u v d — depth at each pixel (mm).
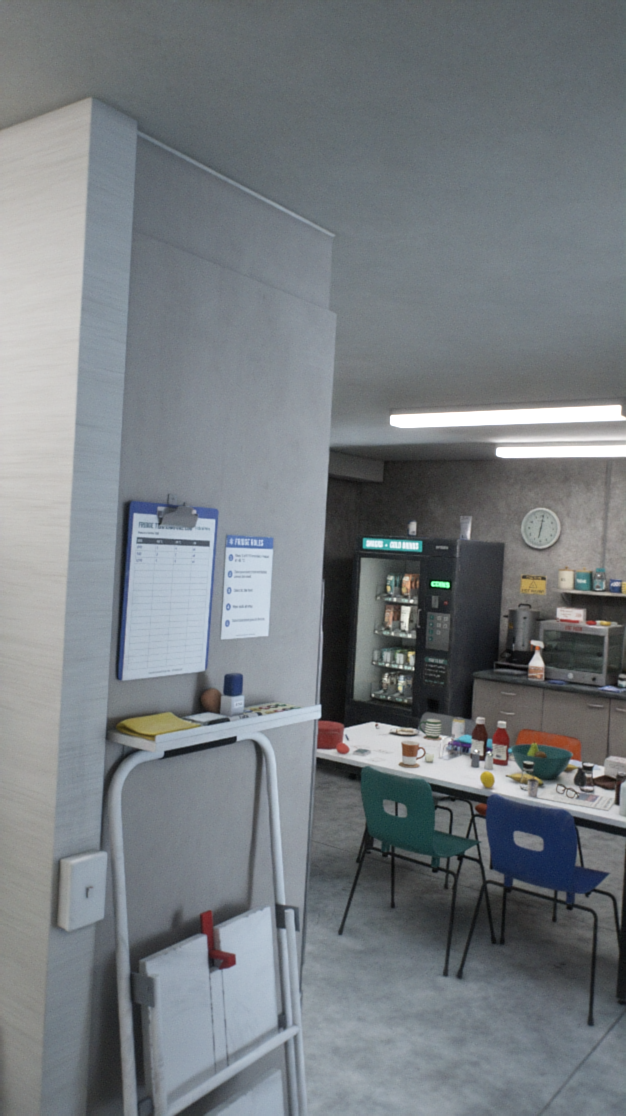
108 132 1499
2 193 1608
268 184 1791
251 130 1558
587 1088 3001
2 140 1611
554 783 4065
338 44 1274
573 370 3428
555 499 6654
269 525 1919
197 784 1784
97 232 1492
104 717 1560
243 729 1694
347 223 1985
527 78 1337
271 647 1947
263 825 1958
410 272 2315
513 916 4383
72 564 1487
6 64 1380
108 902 1614
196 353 1717
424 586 6377
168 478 1676
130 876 1653
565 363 3311
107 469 1536
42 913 1501
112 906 1622
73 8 1221
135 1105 1536
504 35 1229
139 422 1611
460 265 2235
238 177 1765
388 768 4181
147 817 1680
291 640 2003
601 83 1339
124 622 1597
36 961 1508
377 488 7574
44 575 1516
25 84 1440
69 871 1481
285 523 1963
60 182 1511
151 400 1631
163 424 1658
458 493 7126
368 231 2029
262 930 1835
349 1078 2983
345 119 1498
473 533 7042
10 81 1433
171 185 1658
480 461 7018
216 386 1766
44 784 1505
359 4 1176
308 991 3543
